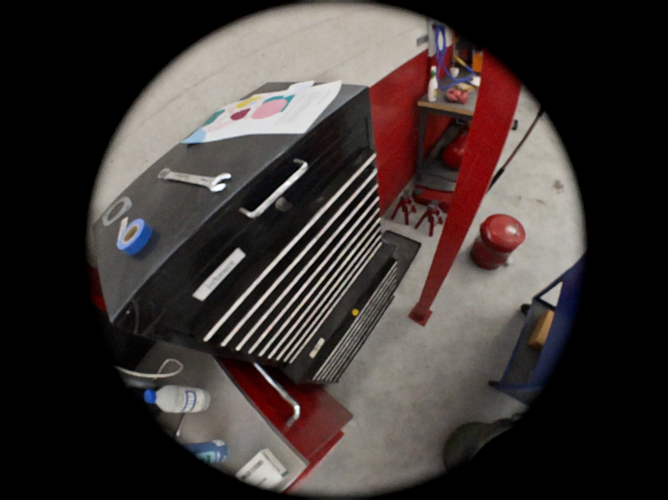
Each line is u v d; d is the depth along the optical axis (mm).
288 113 468
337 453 1280
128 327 287
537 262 1646
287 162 400
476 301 1613
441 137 2461
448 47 1682
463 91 1540
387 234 2110
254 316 505
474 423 1146
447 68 1854
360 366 1555
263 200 396
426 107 1692
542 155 2245
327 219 547
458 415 1254
